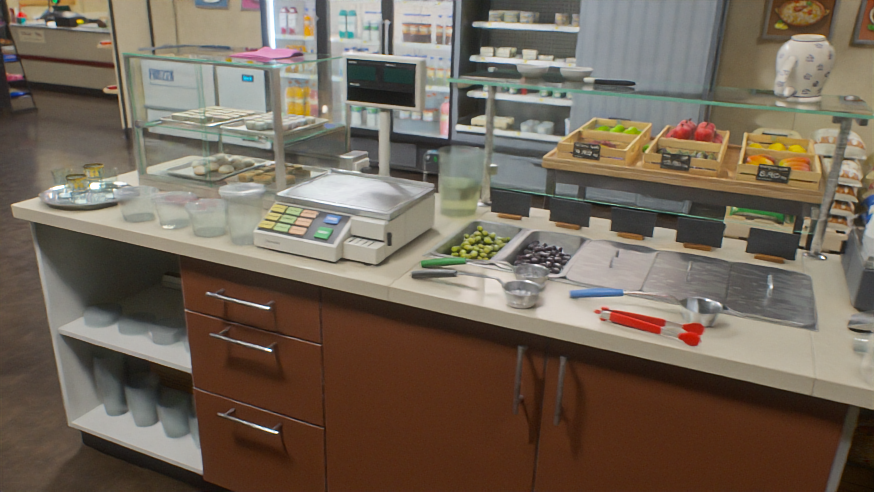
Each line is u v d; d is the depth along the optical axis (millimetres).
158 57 2074
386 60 1861
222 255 1768
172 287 2557
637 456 1496
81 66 9435
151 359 2109
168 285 2562
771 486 1393
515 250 1827
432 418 1694
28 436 2481
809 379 1267
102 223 1923
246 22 7039
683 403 1414
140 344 2171
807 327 1445
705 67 4763
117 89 7006
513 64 5921
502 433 1622
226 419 2006
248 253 1746
